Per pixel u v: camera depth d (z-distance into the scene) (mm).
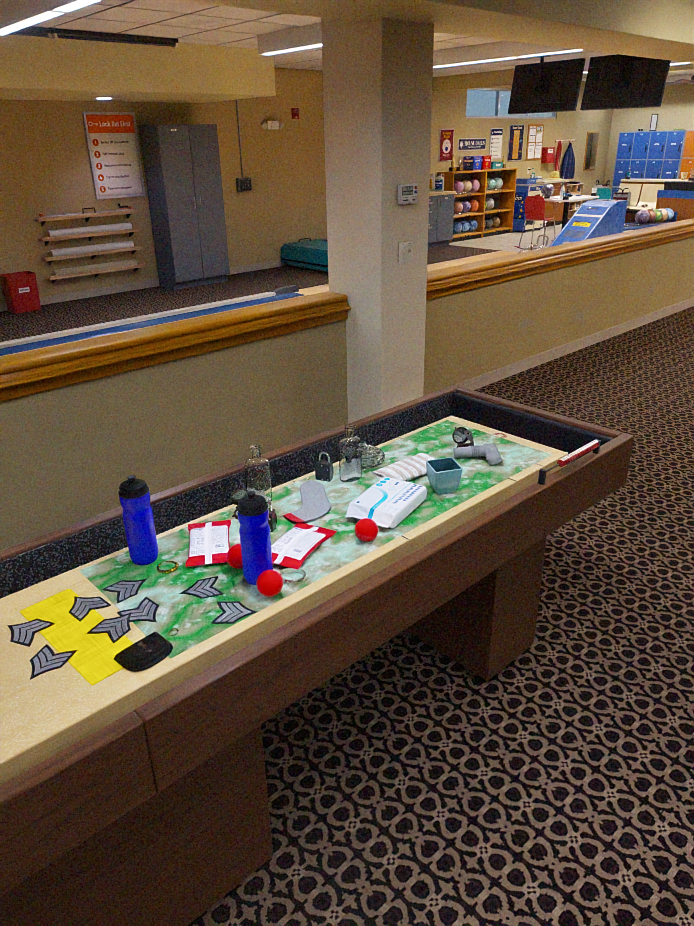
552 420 2500
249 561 1639
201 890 1617
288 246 10250
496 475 2188
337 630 1528
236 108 9288
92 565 1767
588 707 2267
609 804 1937
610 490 2331
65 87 6370
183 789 1474
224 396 3630
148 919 1521
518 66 9309
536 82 9075
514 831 1868
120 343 3136
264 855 1748
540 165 14256
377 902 1702
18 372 2875
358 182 3664
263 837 1722
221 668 1339
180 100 8310
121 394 3226
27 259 8065
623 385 5177
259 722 1439
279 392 3879
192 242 8917
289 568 1715
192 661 1444
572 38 4097
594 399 4916
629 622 2658
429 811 1929
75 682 1384
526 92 9239
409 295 3944
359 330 4003
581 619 2681
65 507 3203
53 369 2955
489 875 1758
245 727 1413
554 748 2118
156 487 3510
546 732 2176
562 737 2156
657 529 3279
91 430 3177
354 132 3580
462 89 11280
